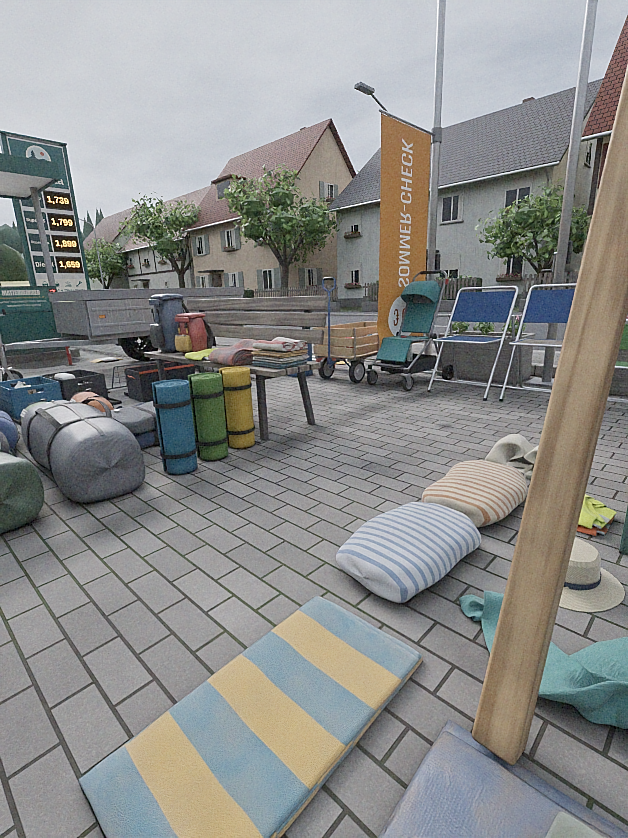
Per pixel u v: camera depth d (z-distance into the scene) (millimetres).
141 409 2647
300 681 963
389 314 4008
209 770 789
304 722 869
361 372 4203
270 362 2506
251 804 731
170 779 775
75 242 10783
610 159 795
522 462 2149
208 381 2206
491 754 809
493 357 3980
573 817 694
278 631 1112
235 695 934
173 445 2113
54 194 10292
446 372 4049
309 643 1066
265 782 764
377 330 3942
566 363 795
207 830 698
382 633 1093
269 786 757
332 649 1046
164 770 790
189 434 2140
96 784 756
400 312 4145
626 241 759
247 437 2488
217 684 965
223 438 2332
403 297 4068
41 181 6350
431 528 1383
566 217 3455
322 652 1038
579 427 766
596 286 780
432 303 3943
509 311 3423
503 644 797
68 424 1970
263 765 792
